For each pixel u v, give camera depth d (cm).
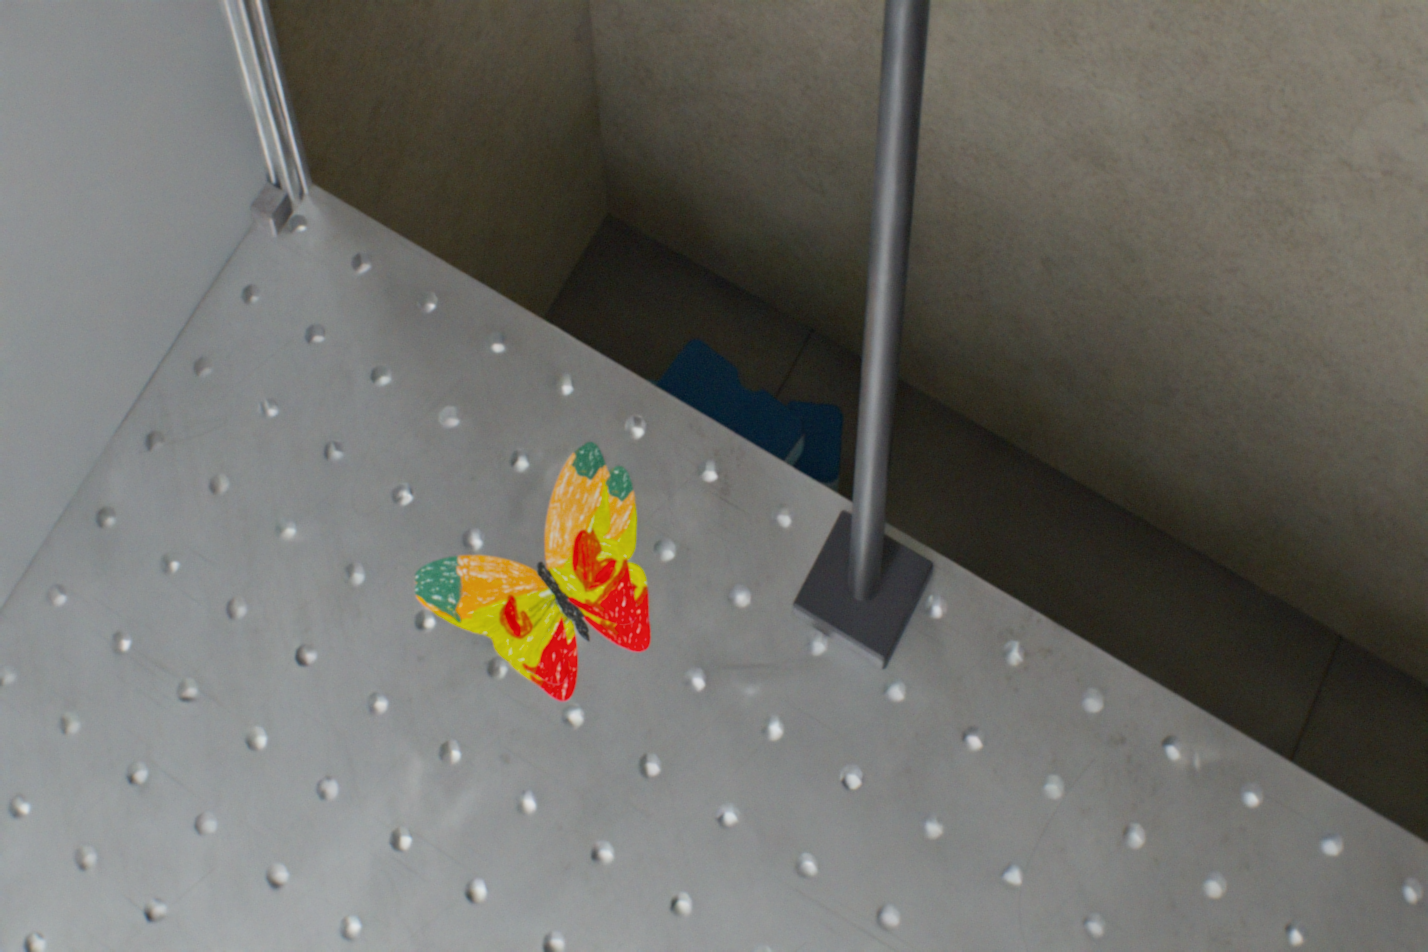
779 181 214.9
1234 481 207.3
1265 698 212.7
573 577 125.5
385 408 130.4
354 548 126.6
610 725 121.8
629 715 122.0
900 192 93.9
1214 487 209.9
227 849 119.0
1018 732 121.1
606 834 119.1
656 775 120.5
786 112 205.9
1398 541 198.9
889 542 124.8
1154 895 117.0
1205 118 173.7
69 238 117.7
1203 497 212.2
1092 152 184.9
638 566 125.7
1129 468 216.0
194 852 119.0
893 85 88.5
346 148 177.2
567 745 121.3
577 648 123.7
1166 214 185.1
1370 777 208.9
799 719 121.7
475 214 205.9
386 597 125.3
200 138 126.4
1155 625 216.2
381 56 176.6
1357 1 155.3
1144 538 220.2
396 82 180.8
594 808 119.8
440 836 119.2
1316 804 118.9
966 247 205.1
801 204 215.6
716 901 117.4
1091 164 186.1
